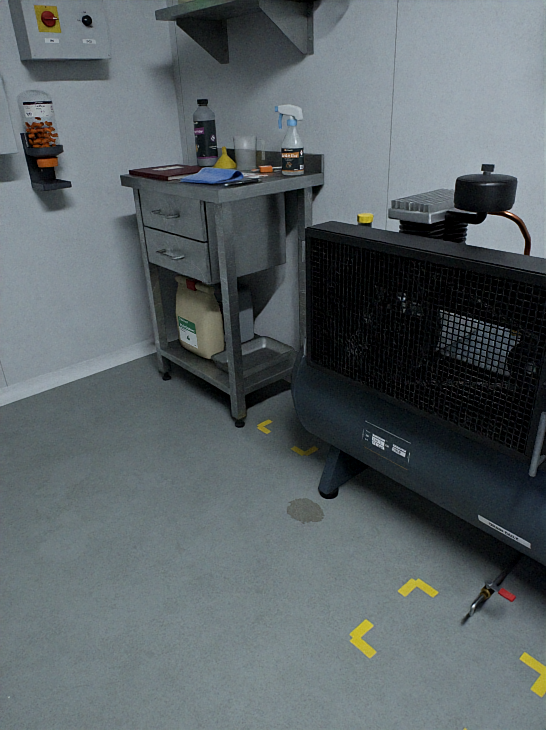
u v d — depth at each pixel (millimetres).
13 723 1114
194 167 2061
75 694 1164
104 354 2599
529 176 1393
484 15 1352
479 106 1432
